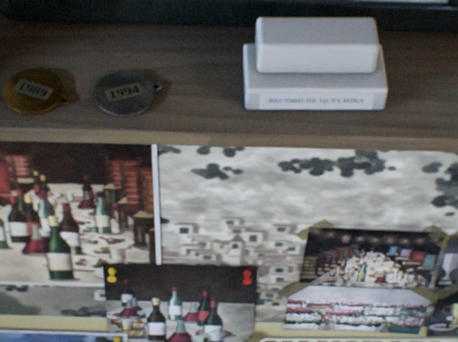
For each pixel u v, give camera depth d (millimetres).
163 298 1350
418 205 1220
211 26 911
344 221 1242
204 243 1274
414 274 1310
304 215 1235
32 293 1349
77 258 1294
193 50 894
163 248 1281
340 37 835
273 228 1252
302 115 855
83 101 858
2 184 1200
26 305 1368
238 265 1304
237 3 893
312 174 1185
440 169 1177
